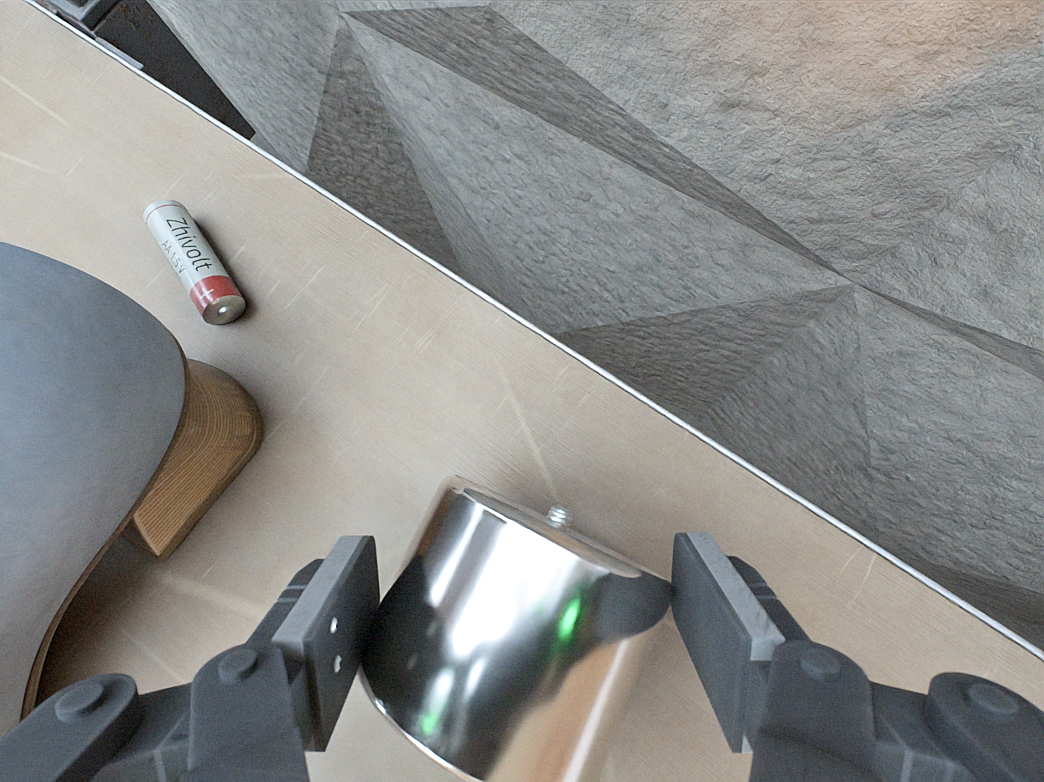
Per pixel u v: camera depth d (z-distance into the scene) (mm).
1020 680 135
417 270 185
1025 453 236
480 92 272
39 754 65
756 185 191
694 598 107
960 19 119
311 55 345
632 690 109
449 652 98
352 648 105
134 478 133
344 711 153
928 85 135
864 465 319
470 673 96
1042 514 259
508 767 93
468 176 340
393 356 178
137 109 218
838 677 74
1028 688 135
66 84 227
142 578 171
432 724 95
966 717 68
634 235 284
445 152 335
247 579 167
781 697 71
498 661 96
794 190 186
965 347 213
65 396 108
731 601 93
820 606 145
